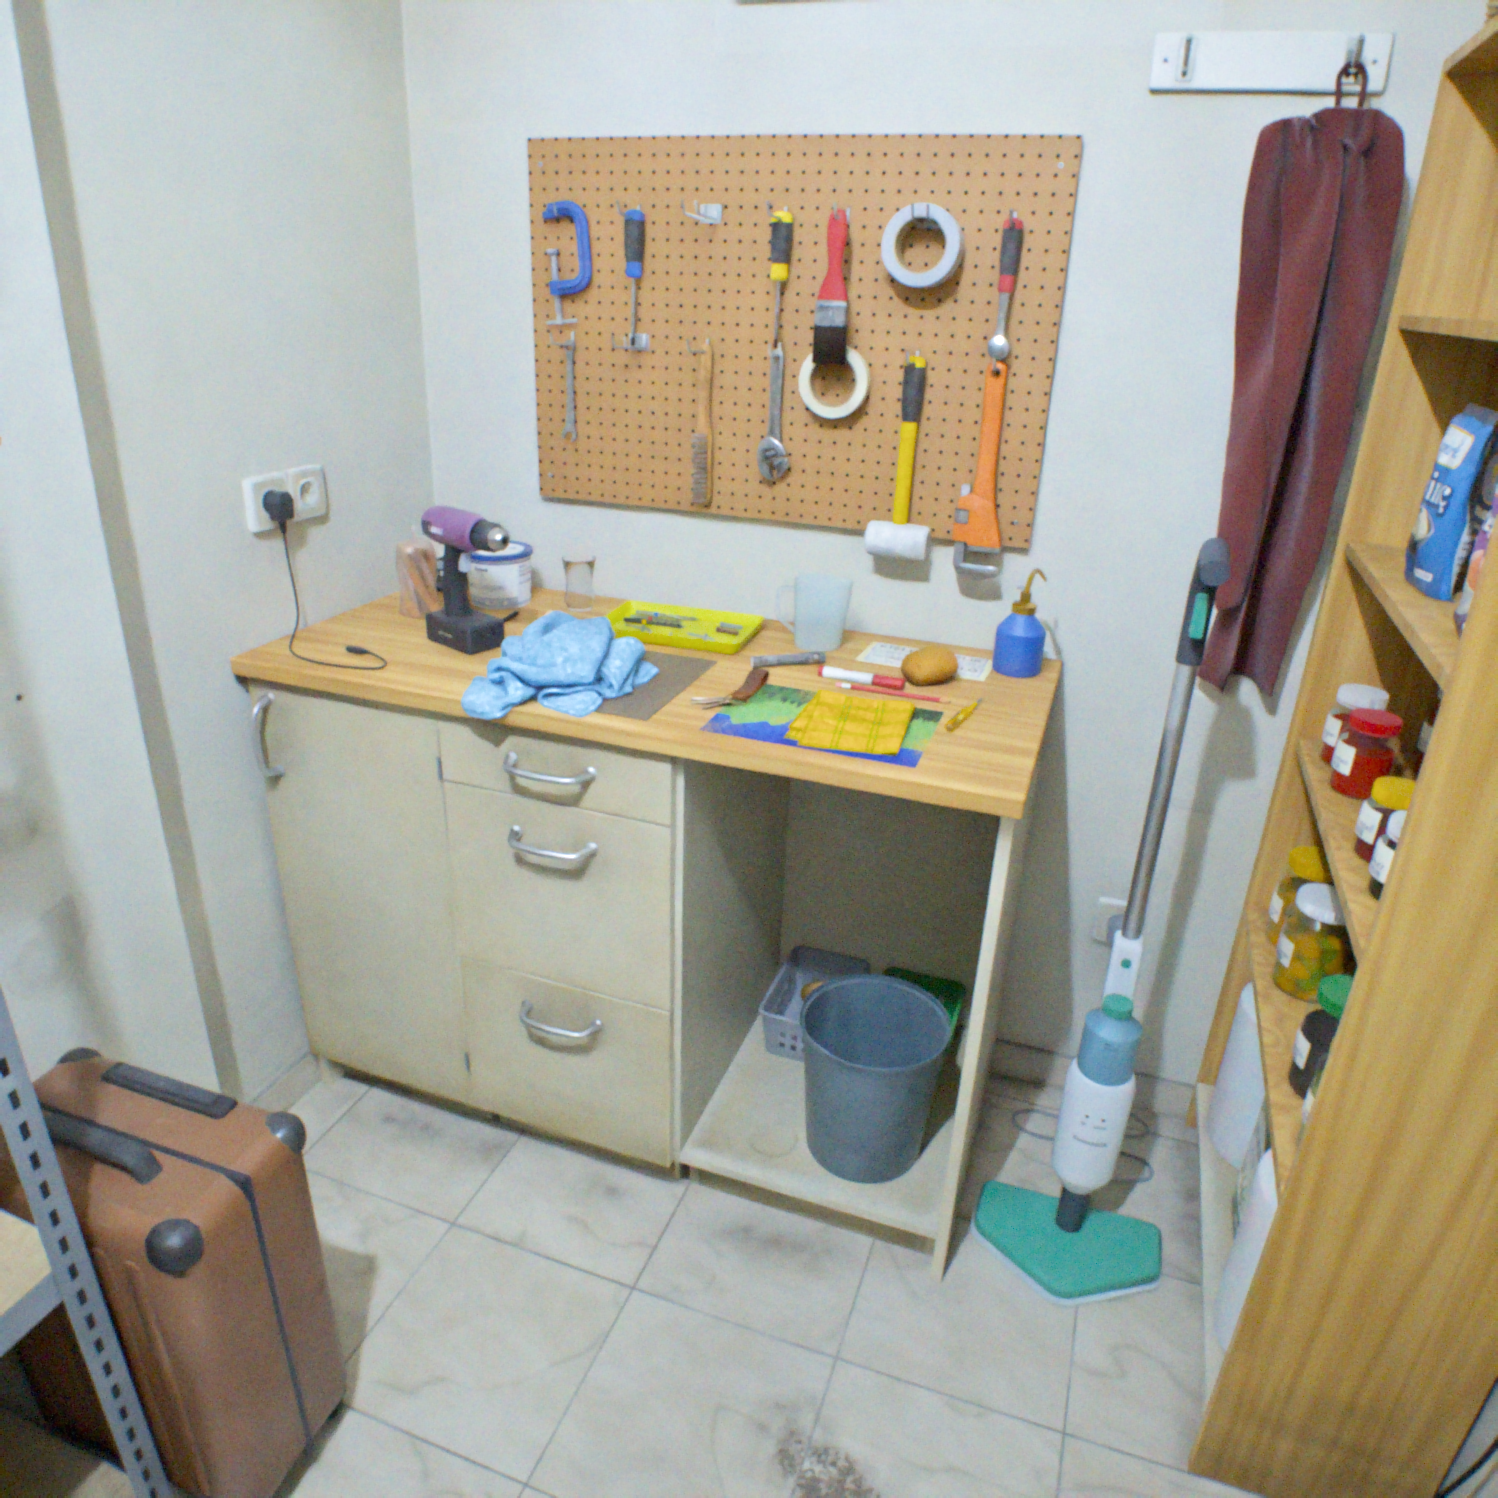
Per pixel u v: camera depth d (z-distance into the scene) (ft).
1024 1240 5.597
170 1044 4.973
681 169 5.521
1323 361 4.685
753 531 6.208
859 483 5.814
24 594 3.919
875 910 6.785
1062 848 6.267
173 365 4.818
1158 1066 6.576
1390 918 3.389
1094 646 5.772
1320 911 4.909
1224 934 6.113
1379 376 4.773
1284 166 4.480
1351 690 5.023
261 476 5.407
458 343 6.414
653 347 5.930
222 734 5.494
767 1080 6.337
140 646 4.918
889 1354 5.082
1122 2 4.657
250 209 5.067
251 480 5.333
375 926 5.848
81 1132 3.786
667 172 5.551
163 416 4.817
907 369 5.403
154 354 4.712
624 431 6.174
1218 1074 6.351
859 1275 5.498
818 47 5.152
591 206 5.755
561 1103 5.853
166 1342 3.688
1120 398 5.274
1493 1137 3.532
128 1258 3.543
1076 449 5.435
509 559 6.180
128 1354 3.801
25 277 3.702
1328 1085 3.674
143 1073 4.159
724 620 6.182
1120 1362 5.063
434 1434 4.632
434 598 6.101
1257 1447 4.382
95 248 4.342
